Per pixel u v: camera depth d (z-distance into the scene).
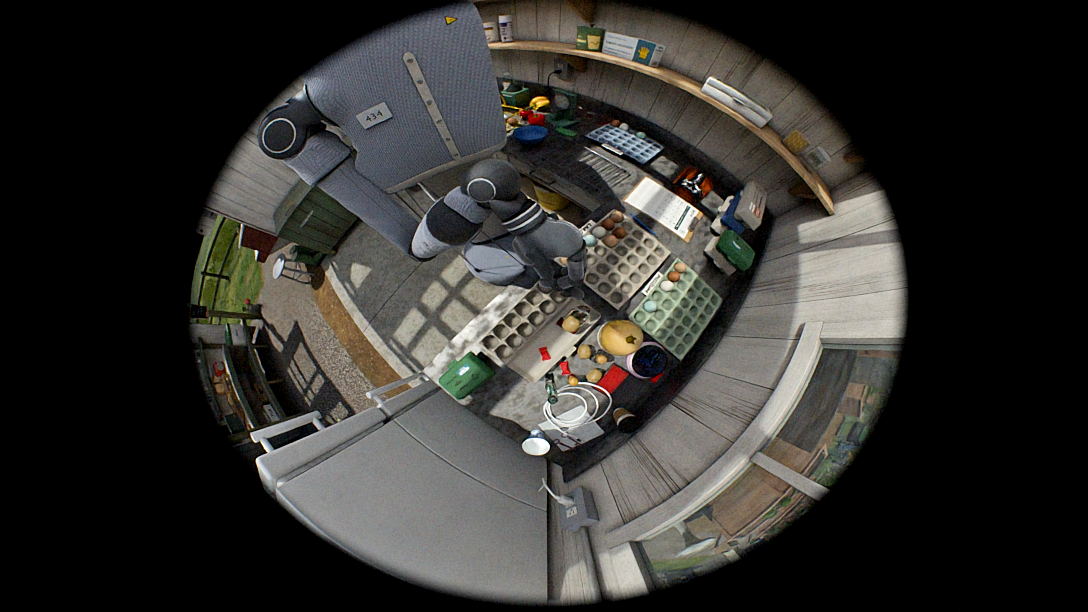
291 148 0.120
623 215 0.642
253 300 1.475
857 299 0.135
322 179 0.233
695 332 0.607
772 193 0.528
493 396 0.592
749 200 0.466
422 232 0.312
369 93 0.128
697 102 0.409
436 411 0.547
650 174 0.704
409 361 1.441
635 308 0.631
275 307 1.476
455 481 0.322
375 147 0.250
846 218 0.185
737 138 0.444
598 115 0.765
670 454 0.335
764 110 0.194
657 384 0.598
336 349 1.438
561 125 0.718
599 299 0.633
